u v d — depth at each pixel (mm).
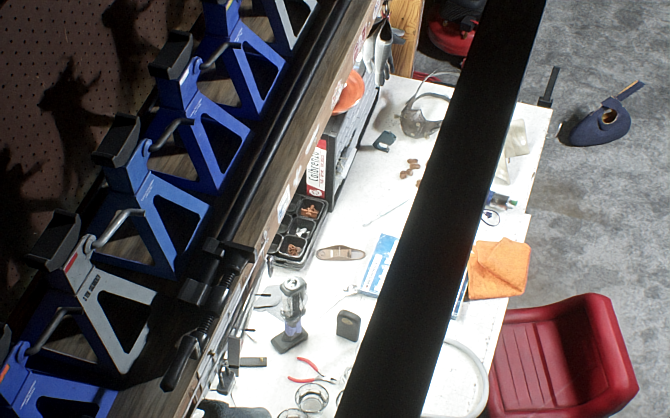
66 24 1434
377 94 2937
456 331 2490
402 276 479
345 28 1896
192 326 1484
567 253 3686
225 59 1675
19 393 1235
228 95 1782
